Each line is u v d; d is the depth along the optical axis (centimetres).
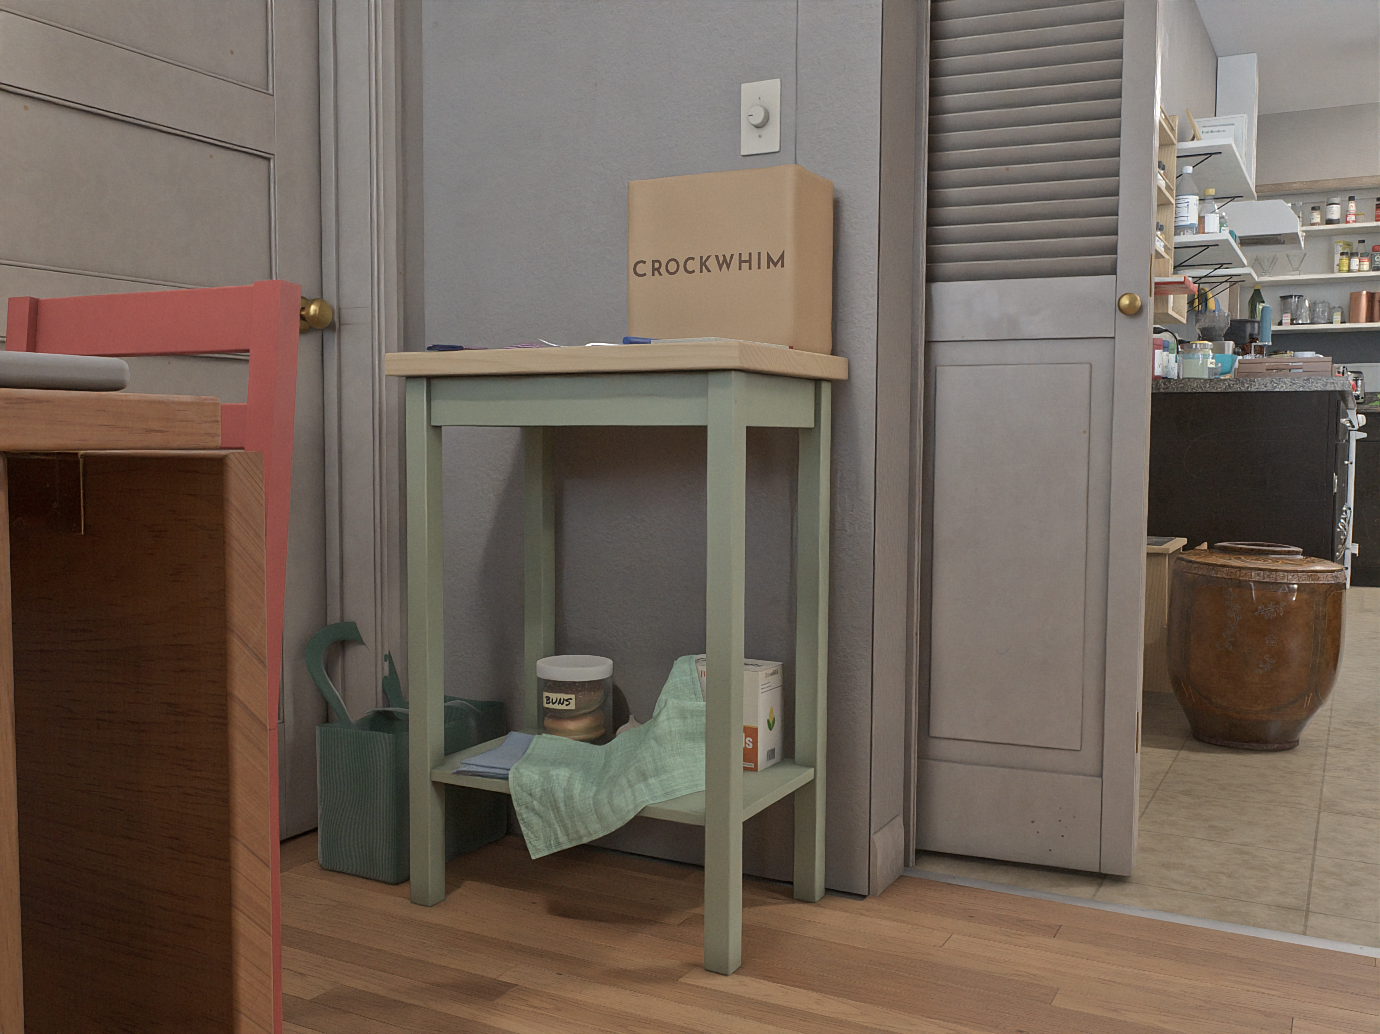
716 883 172.9
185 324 126.5
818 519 196.0
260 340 120.6
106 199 191.9
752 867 212.9
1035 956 180.0
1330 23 545.4
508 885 207.3
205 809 54.4
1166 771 280.8
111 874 57.6
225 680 53.4
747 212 187.1
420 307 238.3
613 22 216.4
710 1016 160.8
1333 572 293.2
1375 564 630.7
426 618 194.4
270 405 119.7
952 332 214.7
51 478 57.7
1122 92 202.2
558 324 225.2
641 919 193.0
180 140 203.4
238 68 213.2
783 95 202.4
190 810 54.9
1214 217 420.9
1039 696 213.2
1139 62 201.0
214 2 208.3
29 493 58.5
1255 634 291.0
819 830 200.3
